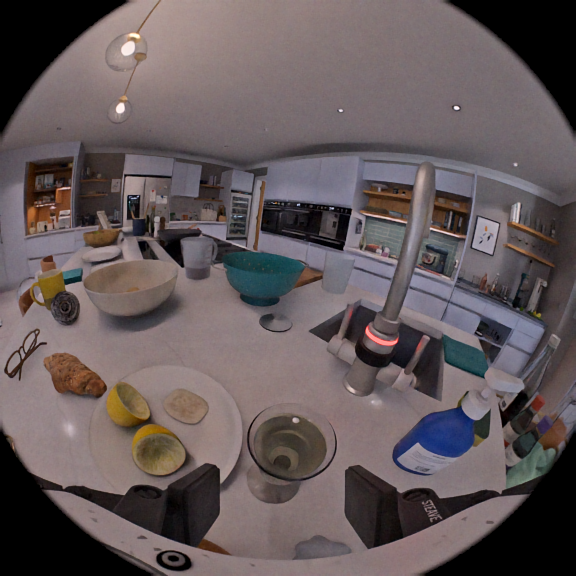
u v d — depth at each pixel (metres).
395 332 0.231
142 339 0.292
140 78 0.697
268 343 0.368
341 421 0.213
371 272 2.278
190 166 3.265
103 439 0.098
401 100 0.955
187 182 3.371
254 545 0.056
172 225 3.282
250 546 0.054
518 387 0.069
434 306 1.733
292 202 2.911
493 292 1.433
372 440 0.181
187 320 0.389
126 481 0.071
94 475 0.058
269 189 3.218
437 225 1.884
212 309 0.456
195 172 3.404
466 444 0.090
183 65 0.716
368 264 2.245
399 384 0.219
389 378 0.230
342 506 0.100
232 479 0.123
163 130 1.913
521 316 1.046
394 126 1.410
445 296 1.633
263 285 0.444
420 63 0.480
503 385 0.078
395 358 0.614
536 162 0.528
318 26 0.423
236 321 0.425
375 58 0.595
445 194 1.706
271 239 3.377
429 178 0.171
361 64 0.695
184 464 0.120
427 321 0.552
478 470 0.087
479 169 1.349
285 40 0.571
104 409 0.131
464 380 0.273
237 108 1.556
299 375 0.296
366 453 0.163
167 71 0.733
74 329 0.235
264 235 3.492
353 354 0.272
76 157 1.389
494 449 0.103
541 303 0.965
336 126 1.783
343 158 2.175
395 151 2.006
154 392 0.194
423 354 0.538
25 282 0.550
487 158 1.071
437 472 0.113
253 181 4.385
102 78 0.464
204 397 0.212
